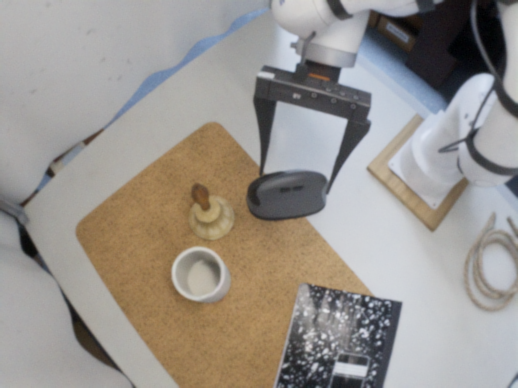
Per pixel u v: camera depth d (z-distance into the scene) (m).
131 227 0.663
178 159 0.708
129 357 0.585
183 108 0.751
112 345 0.591
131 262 0.641
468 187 0.679
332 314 0.593
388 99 0.750
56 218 0.675
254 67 0.783
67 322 0.588
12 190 0.639
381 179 0.673
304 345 0.577
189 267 0.615
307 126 0.730
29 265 0.587
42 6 0.425
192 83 0.772
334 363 0.564
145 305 0.614
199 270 0.626
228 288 0.609
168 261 0.641
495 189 0.676
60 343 0.525
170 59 0.764
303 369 0.564
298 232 0.655
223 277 0.531
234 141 0.718
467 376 0.549
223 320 0.605
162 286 0.626
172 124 0.738
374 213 0.666
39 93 0.548
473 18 0.312
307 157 0.707
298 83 0.373
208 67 0.786
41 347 0.456
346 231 0.656
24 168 0.639
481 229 0.648
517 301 0.592
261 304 0.613
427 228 0.653
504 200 0.667
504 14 0.263
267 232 0.656
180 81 0.775
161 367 0.579
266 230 0.657
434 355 0.570
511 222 0.640
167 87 0.771
